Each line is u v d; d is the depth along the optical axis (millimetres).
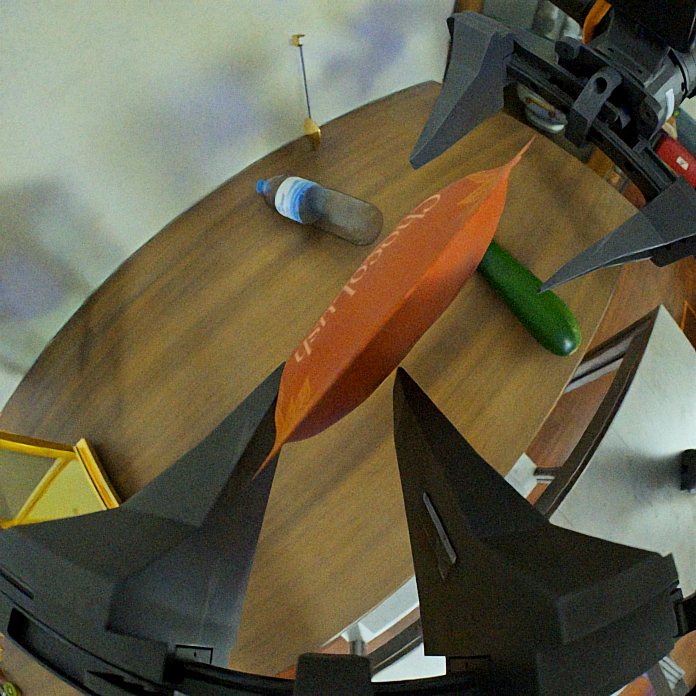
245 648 207
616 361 387
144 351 324
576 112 88
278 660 203
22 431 290
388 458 276
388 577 236
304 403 59
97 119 218
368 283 65
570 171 413
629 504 214
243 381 307
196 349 322
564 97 94
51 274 294
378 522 256
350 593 231
